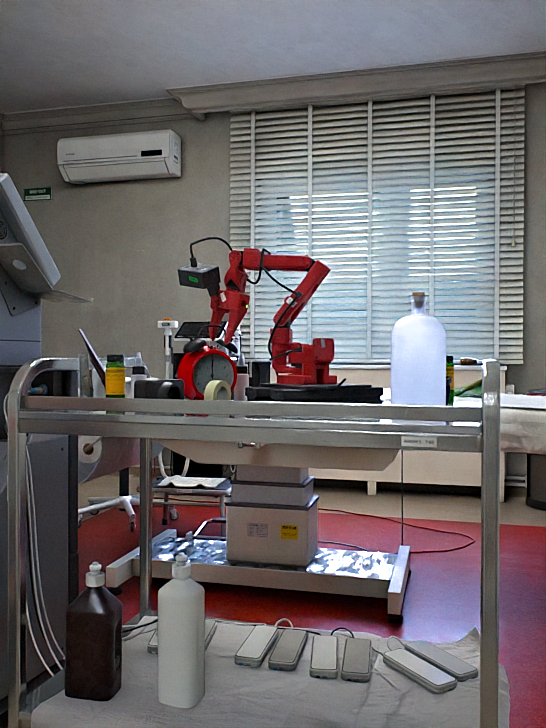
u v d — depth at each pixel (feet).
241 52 12.600
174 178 15.108
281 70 13.390
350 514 11.803
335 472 13.615
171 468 14.990
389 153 13.690
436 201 13.456
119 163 14.777
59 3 10.865
